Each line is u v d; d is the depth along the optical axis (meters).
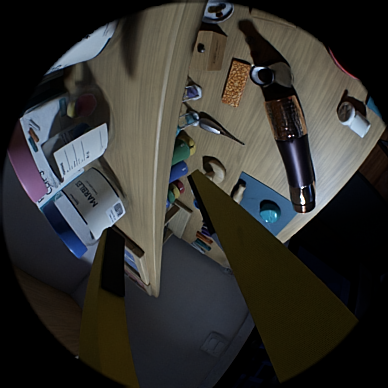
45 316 0.201
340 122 0.270
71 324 0.289
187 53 0.077
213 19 0.250
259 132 0.410
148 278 0.438
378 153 0.681
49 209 0.134
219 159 0.532
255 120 0.396
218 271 0.954
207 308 0.810
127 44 0.072
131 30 0.064
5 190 0.168
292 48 0.227
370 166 0.772
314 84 0.256
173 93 0.095
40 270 0.327
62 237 0.132
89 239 0.515
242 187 0.517
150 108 0.099
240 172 0.519
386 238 0.873
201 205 0.057
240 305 0.847
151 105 0.097
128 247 0.294
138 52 0.074
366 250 1.080
